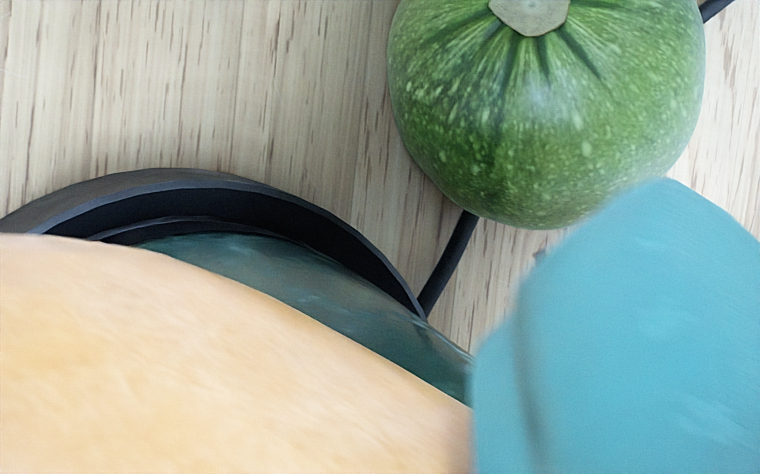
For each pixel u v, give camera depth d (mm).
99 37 385
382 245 445
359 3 424
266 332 66
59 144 385
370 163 437
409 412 67
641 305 50
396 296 426
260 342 65
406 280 452
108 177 388
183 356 62
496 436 53
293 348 66
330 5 419
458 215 458
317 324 71
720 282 53
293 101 419
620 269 53
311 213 404
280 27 412
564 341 52
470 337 470
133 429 59
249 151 415
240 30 406
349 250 415
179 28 396
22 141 379
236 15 404
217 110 407
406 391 69
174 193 381
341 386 66
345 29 423
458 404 72
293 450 61
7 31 372
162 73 396
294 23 414
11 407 58
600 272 54
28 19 374
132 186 376
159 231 375
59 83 382
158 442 59
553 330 53
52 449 58
